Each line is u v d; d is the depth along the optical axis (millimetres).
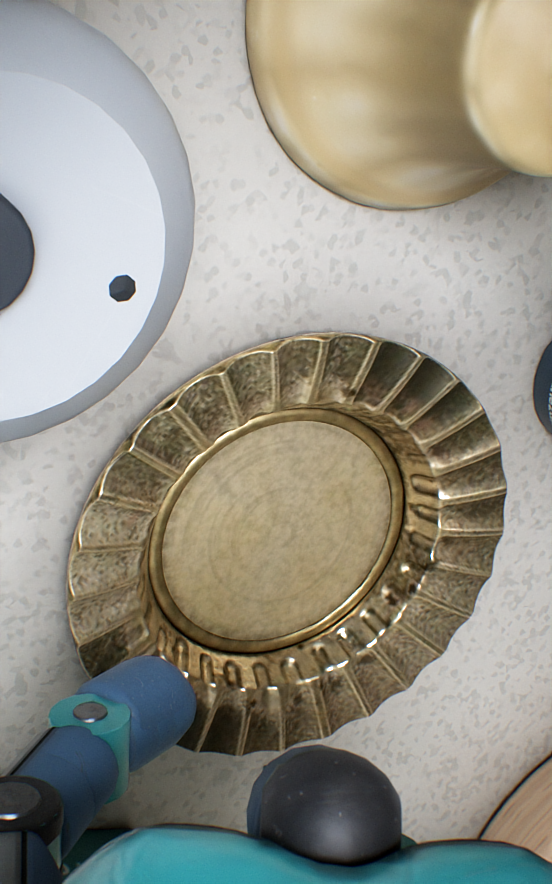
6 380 172
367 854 134
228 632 316
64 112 159
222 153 265
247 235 275
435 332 306
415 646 328
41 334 171
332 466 307
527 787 383
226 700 312
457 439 305
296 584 318
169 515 294
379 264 291
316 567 318
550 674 374
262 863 129
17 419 175
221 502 298
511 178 296
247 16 253
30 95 157
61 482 283
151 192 168
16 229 159
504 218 300
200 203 268
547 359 319
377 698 330
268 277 282
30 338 170
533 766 389
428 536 319
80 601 279
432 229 293
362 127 255
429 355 308
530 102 222
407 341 304
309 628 325
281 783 138
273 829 136
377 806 136
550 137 227
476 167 254
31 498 281
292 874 128
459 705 364
